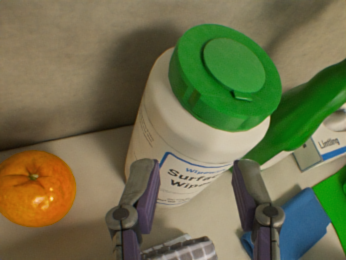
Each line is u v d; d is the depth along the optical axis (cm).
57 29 14.1
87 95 21.6
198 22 19.2
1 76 15.1
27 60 15.1
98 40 16.6
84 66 18.2
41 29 13.6
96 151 26.8
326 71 22.4
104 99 23.4
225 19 20.0
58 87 18.9
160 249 21.1
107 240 24.7
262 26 22.7
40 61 15.7
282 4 20.7
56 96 19.7
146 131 17.0
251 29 22.6
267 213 9.9
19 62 14.9
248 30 22.6
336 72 21.7
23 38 13.5
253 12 20.4
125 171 26.6
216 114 13.7
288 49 28.5
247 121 14.6
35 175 18.5
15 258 20.2
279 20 22.7
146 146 18.2
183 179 19.8
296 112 24.0
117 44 17.7
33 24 13.0
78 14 13.9
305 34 26.6
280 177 38.4
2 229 20.3
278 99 15.7
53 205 19.3
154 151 17.7
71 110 22.4
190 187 21.8
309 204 37.4
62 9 13.1
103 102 23.7
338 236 40.3
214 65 13.7
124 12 15.4
